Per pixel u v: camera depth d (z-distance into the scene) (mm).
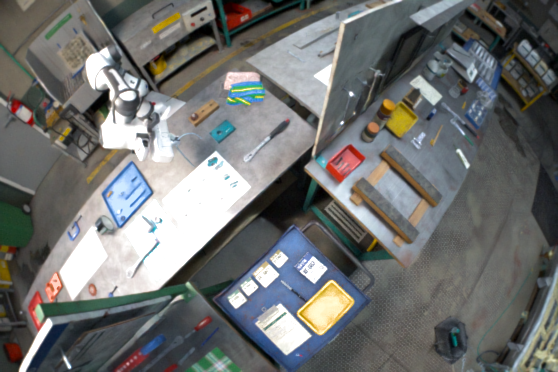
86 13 1219
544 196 1919
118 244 1003
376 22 437
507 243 1776
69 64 1406
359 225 1662
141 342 868
